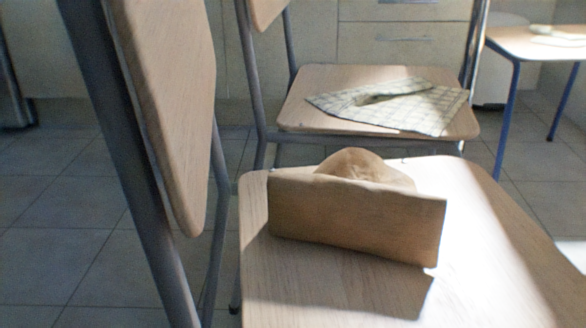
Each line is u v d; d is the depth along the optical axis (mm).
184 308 315
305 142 869
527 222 594
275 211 540
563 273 512
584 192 1520
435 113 896
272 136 874
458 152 837
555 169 1653
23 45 1784
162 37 285
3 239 1331
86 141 1885
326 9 1682
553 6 2179
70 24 226
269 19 863
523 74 2330
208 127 432
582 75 1949
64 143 1871
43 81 1847
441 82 1063
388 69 1151
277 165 1345
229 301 1115
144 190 271
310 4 1676
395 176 653
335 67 1169
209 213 1435
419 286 496
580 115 1960
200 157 353
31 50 1791
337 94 991
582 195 1505
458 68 1761
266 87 1823
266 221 601
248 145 1840
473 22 1184
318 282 503
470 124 859
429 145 837
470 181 683
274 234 567
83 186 1581
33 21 1741
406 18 1685
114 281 1178
